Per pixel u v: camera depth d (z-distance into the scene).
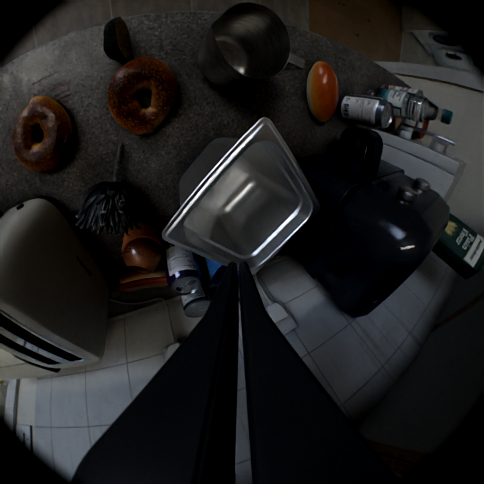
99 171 0.211
